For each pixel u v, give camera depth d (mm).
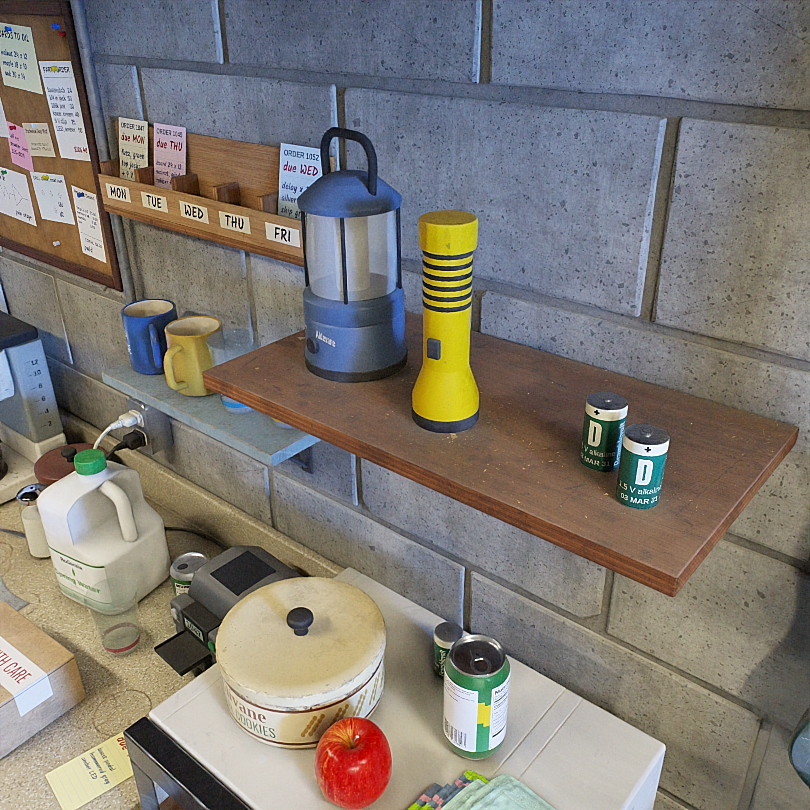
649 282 775
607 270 793
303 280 1097
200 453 1461
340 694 812
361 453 715
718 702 904
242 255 1167
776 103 642
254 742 845
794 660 821
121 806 1013
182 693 904
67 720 1132
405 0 829
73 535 1259
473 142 839
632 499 608
